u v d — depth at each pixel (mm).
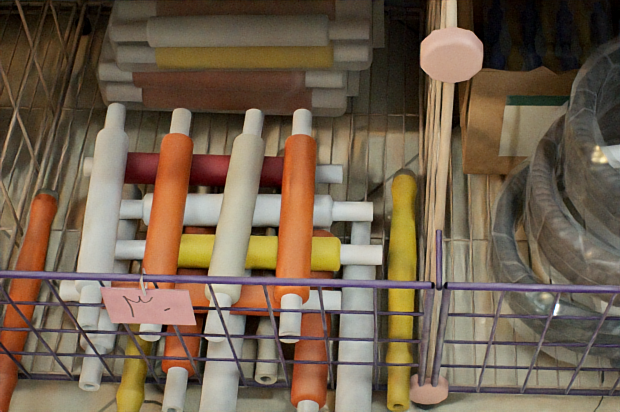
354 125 1099
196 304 893
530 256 969
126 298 719
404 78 1096
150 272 876
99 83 1043
